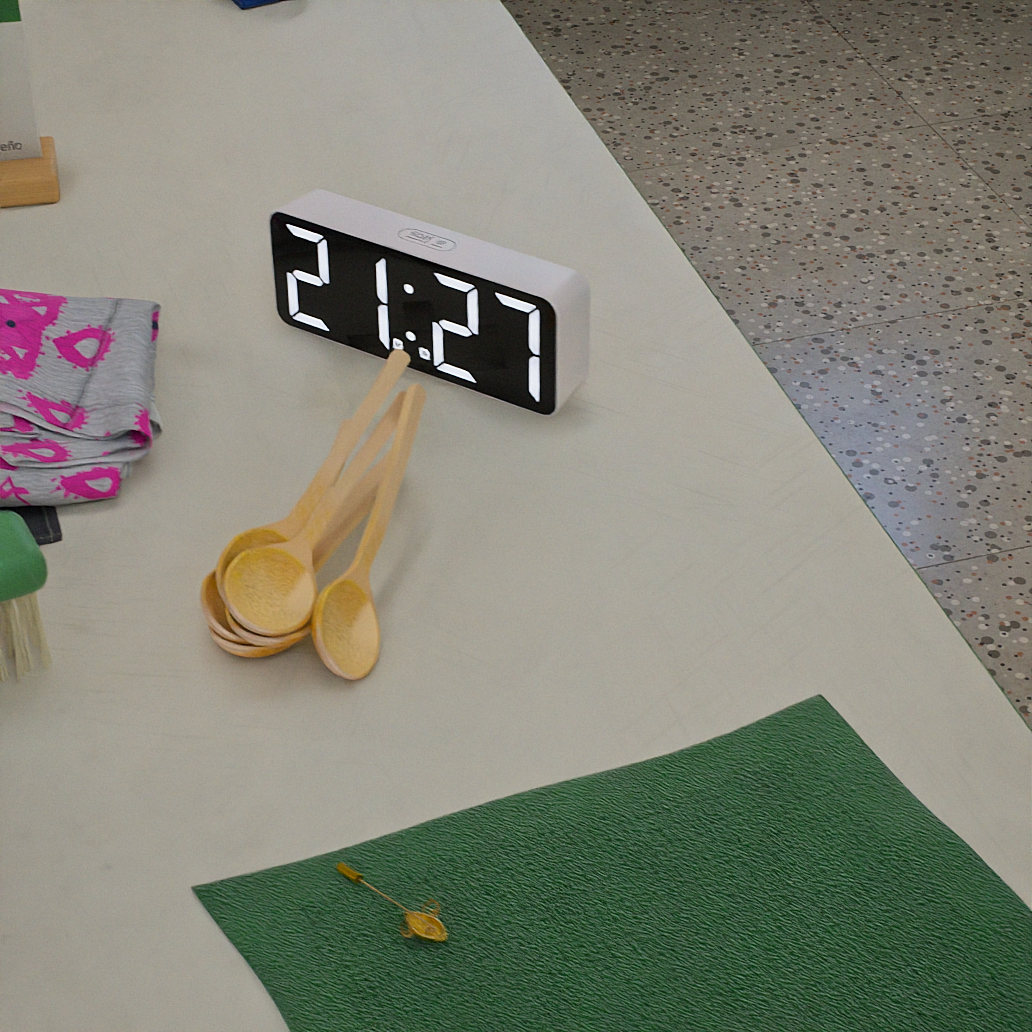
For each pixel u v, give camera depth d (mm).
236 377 1198
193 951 877
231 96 1458
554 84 1469
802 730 971
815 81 2897
